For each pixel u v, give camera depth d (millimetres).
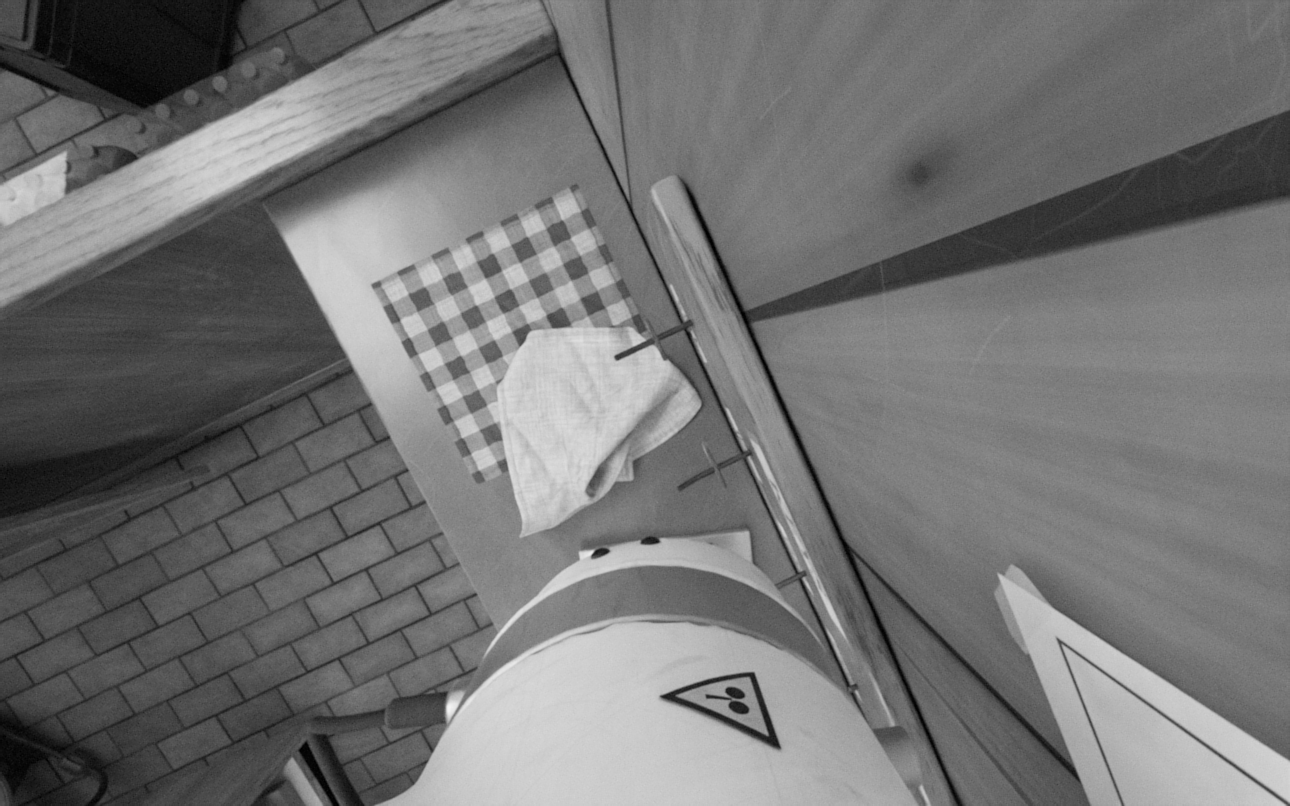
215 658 1546
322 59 1350
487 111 538
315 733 125
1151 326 52
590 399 574
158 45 1171
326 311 559
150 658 1541
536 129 541
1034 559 94
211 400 1173
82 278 509
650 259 561
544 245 555
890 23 68
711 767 52
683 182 240
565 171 547
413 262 555
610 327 568
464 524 592
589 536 598
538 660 77
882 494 163
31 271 489
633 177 416
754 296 207
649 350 566
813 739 59
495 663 86
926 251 83
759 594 99
